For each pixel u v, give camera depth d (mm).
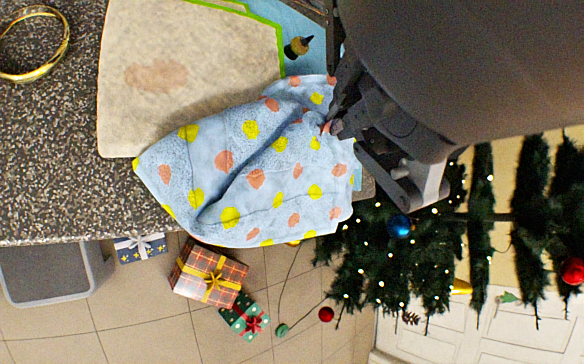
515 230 458
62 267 400
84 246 447
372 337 1689
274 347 1041
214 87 162
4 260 295
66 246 415
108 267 579
